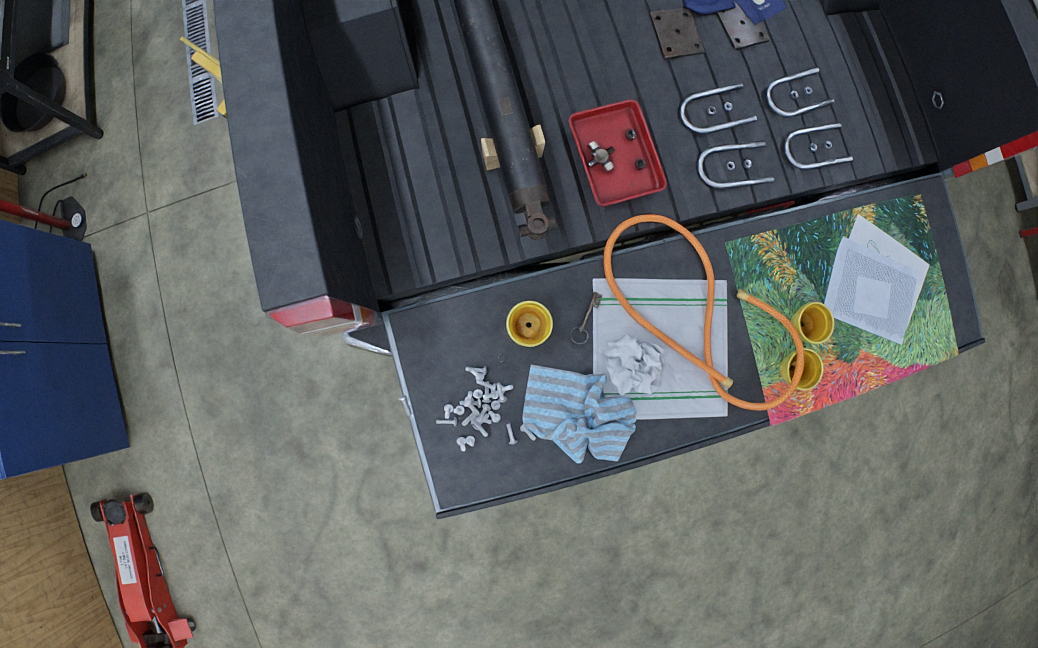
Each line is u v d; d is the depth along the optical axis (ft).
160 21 8.533
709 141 5.456
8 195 8.058
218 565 8.127
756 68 5.500
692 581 8.133
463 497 5.282
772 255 5.385
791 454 8.222
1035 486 8.178
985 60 4.331
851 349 5.345
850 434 8.234
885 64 5.509
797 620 8.095
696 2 5.503
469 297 5.365
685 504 8.189
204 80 8.519
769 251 5.387
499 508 8.186
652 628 8.098
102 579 8.096
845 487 8.196
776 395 5.325
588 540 8.165
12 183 8.199
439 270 5.376
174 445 8.212
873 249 5.389
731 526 8.173
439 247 5.385
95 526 8.140
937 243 5.400
